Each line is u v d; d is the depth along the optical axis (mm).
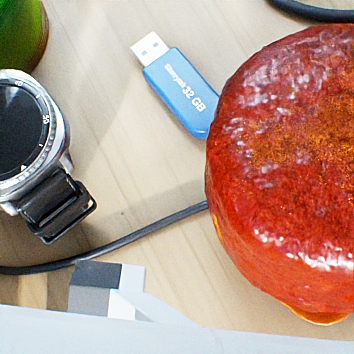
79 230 311
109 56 336
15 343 102
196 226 305
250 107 249
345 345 115
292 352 110
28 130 267
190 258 301
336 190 236
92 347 104
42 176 266
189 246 303
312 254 235
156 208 310
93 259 306
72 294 149
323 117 244
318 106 245
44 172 265
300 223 235
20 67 330
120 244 304
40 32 336
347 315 286
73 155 322
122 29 339
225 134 249
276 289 263
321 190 236
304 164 239
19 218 316
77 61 337
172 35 335
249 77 254
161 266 302
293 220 236
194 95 315
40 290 305
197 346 108
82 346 104
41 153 263
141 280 154
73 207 275
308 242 234
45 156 265
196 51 331
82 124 327
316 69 250
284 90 249
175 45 333
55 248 310
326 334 284
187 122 311
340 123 242
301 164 239
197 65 328
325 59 251
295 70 251
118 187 315
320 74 249
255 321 290
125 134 322
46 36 341
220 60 328
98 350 103
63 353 101
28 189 266
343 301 255
